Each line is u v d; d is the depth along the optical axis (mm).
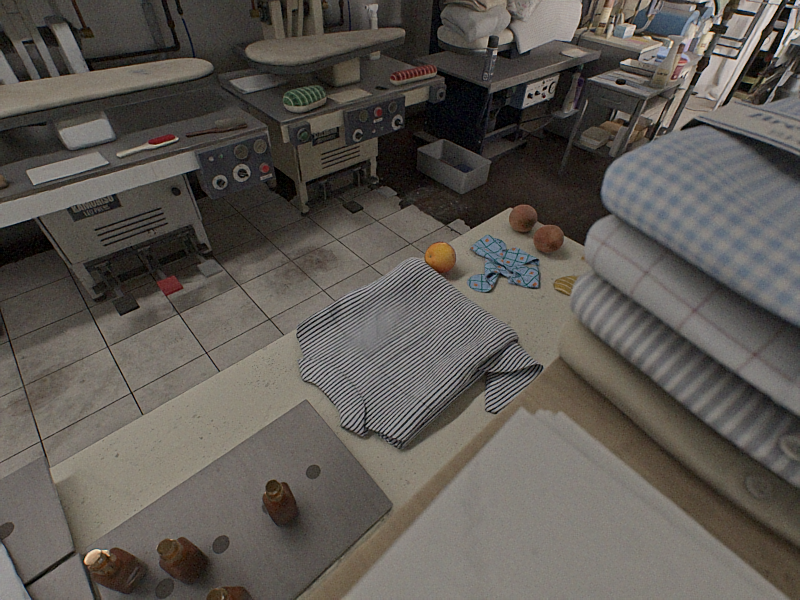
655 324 194
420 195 2985
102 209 1858
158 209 2023
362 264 2399
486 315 853
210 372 1830
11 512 547
